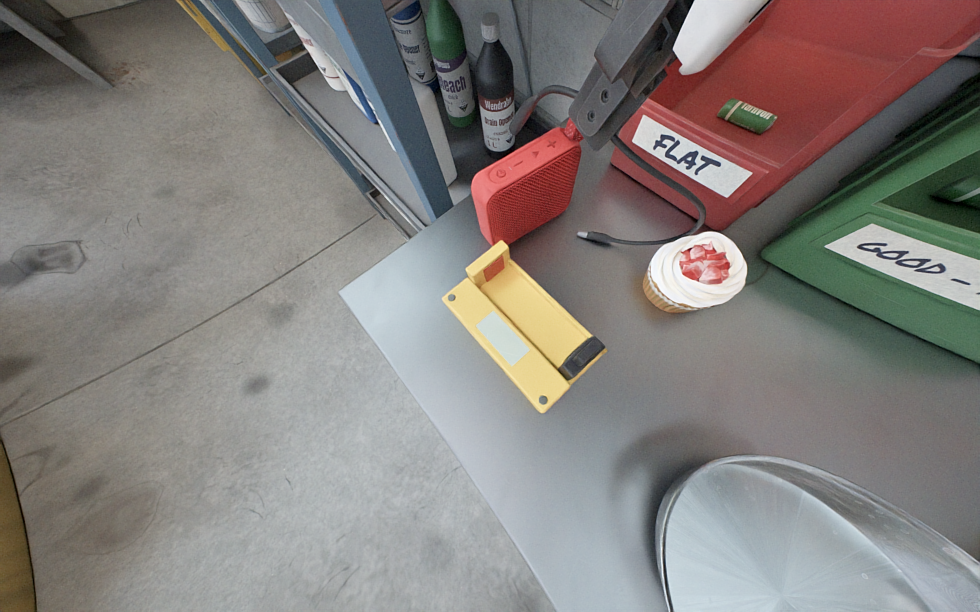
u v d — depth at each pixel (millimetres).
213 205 1488
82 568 1016
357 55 236
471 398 243
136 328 1281
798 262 246
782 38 341
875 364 231
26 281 1381
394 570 923
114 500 1069
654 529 204
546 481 218
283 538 980
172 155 1605
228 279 1339
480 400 241
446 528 944
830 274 238
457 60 648
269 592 940
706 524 194
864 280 228
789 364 234
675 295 223
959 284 202
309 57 861
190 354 1226
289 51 1296
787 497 197
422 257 296
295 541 974
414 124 295
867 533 189
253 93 1741
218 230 1436
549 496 214
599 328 255
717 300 219
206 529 1012
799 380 230
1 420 1190
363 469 1023
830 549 189
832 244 222
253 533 993
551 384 216
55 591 1006
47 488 1101
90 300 1337
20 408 1199
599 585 197
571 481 216
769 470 197
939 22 293
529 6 590
